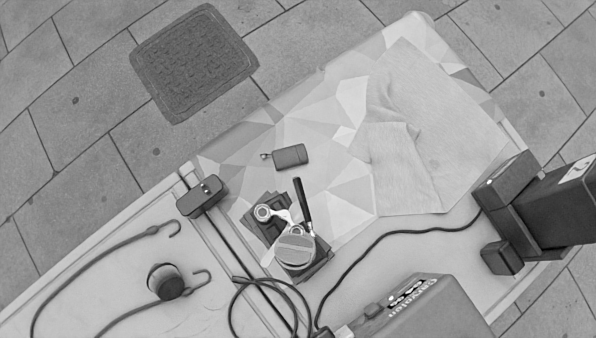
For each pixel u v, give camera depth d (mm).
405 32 802
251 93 1556
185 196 675
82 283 700
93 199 1468
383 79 766
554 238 571
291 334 691
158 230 723
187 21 1621
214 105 1545
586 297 1394
